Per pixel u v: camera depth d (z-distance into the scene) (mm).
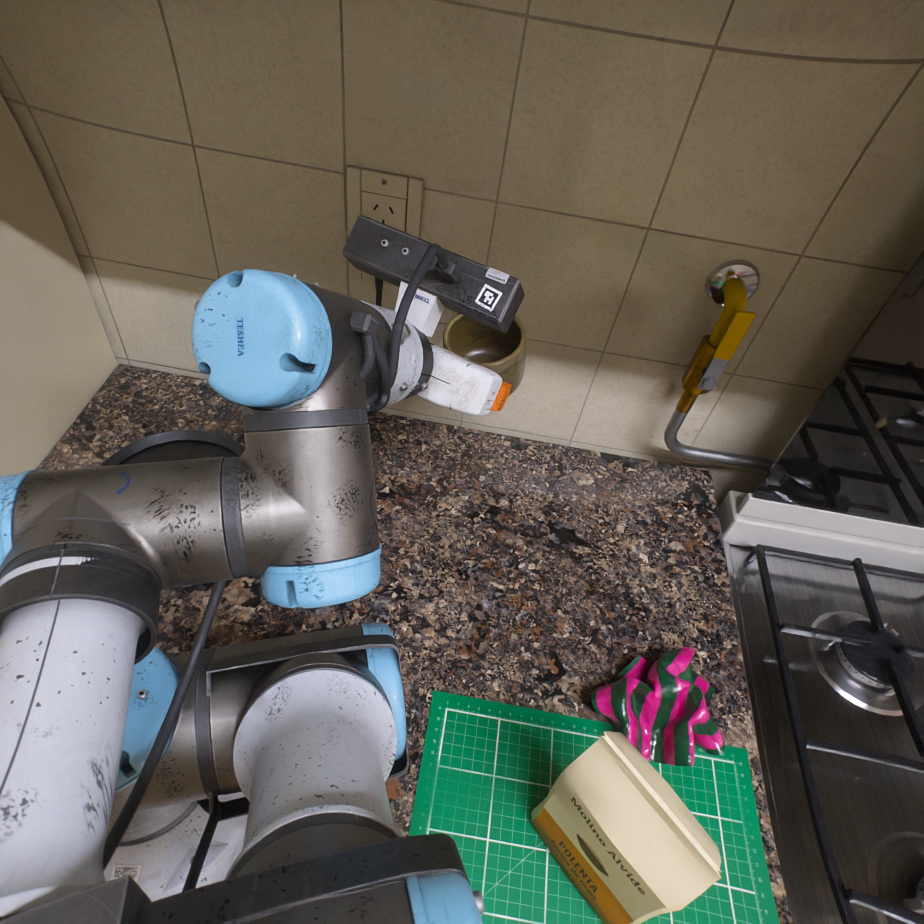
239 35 549
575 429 833
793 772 635
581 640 659
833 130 543
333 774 274
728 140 557
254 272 281
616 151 575
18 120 635
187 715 367
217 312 287
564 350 742
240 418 805
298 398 300
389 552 700
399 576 682
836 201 583
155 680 367
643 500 795
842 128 541
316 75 562
